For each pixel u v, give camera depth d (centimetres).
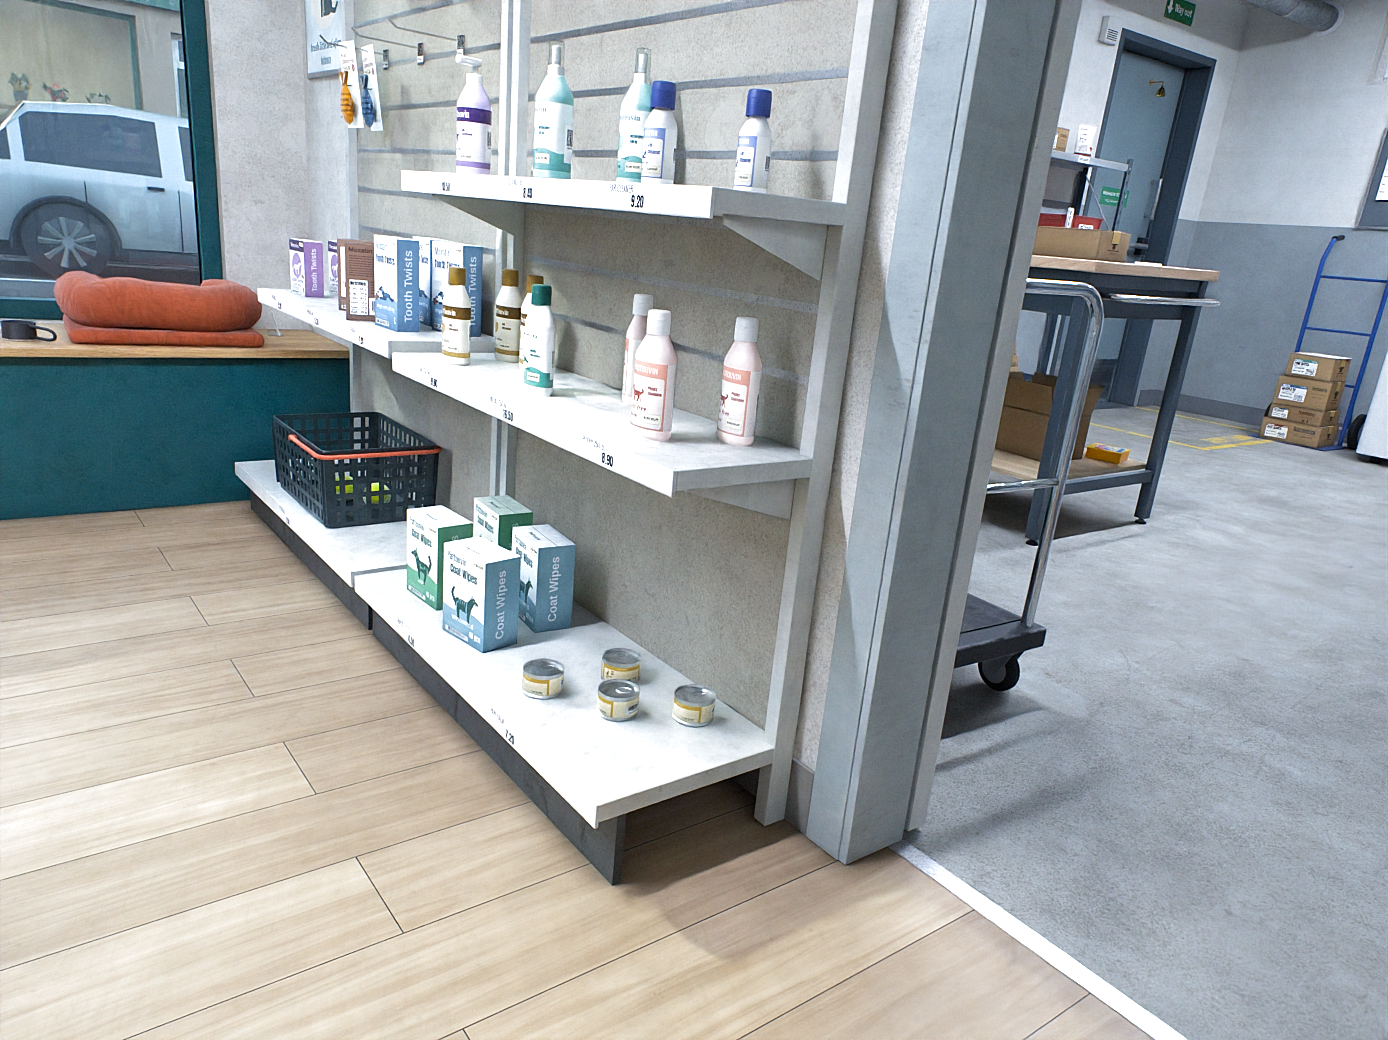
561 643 179.6
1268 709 215.1
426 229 238.1
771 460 133.2
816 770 149.2
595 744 146.4
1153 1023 122.8
